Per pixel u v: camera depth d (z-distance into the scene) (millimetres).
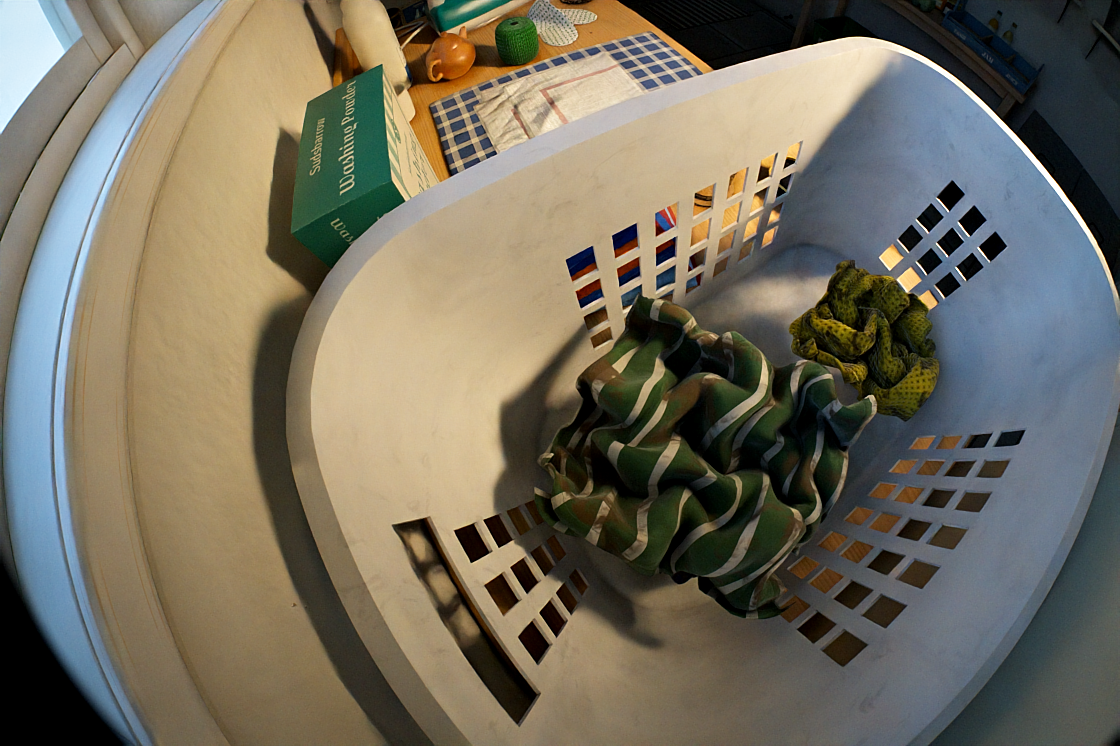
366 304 164
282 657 62
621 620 238
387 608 94
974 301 304
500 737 75
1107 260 790
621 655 191
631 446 242
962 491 188
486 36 695
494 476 253
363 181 221
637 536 204
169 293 105
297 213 211
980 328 298
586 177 208
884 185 359
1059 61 896
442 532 160
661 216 464
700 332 291
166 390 85
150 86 104
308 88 409
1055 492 109
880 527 297
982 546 130
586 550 300
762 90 232
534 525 256
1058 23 795
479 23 710
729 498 221
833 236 434
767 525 193
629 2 2307
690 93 211
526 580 287
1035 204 217
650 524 209
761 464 256
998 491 156
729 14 2457
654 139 215
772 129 268
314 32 490
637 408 246
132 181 74
